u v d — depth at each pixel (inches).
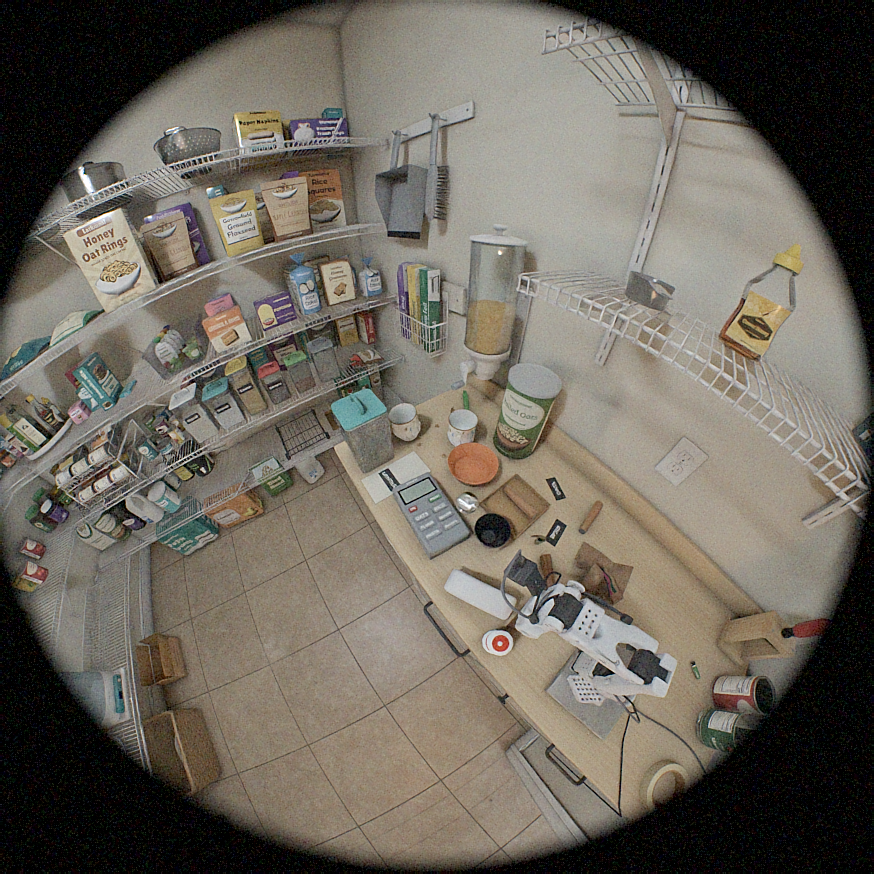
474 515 23.25
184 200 21.65
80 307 18.80
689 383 13.47
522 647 15.02
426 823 15.95
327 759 23.54
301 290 33.87
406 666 37.43
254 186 26.84
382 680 35.36
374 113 21.66
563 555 19.94
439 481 25.95
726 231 7.19
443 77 12.89
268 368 39.02
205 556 49.62
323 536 56.40
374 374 64.67
